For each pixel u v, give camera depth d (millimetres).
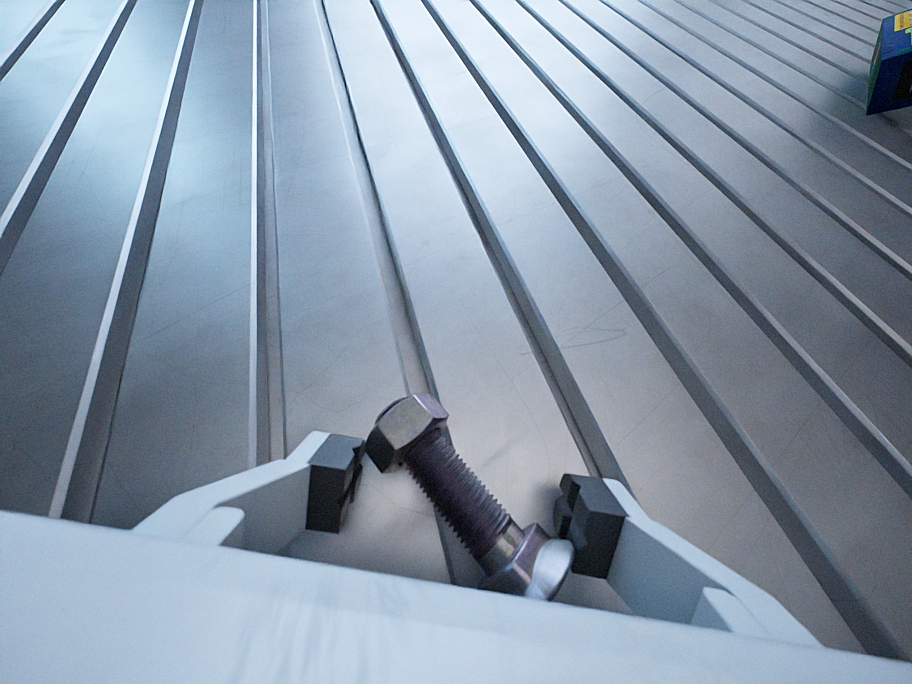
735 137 221
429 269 139
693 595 60
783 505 103
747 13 363
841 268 158
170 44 229
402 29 271
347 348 117
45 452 94
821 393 127
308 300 127
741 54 296
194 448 97
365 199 177
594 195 174
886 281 155
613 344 126
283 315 122
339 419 104
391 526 90
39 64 203
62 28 230
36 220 138
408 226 152
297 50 238
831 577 95
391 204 159
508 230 155
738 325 135
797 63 295
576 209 170
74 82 195
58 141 172
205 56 223
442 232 151
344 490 75
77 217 140
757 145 213
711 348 128
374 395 109
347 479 76
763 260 157
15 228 141
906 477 110
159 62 214
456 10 303
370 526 90
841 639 84
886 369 129
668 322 133
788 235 168
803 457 108
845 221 180
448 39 287
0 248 133
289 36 249
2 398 100
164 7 260
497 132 199
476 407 109
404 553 87
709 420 122
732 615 51
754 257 157
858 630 91
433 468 81
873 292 151
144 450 96
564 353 122
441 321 126
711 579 58
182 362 110
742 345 130
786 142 218
